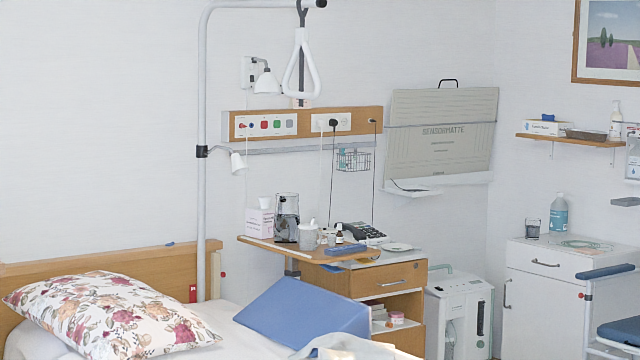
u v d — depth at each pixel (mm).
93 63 4138
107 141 4216
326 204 4934
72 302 3518
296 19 4702
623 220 4929
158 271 4287
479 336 5061
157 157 4362
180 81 4384
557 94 5183
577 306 4675
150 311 3488
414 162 5193
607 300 4687
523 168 5387
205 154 4294
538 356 4872
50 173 4086
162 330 3430
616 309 4735
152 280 4275
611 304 4708
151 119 4323
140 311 3466
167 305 3553
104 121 4197
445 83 5304
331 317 3603
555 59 5177
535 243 4893
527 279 4892
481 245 5608
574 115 5110
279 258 4807
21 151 4004
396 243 4737
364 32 4947
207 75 4459
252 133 4563
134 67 4248
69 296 3554
